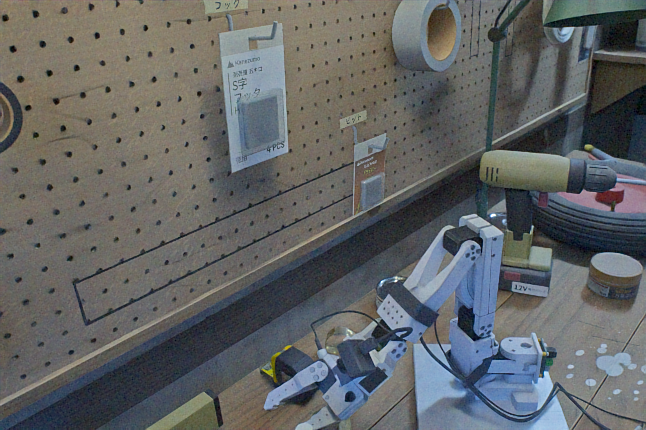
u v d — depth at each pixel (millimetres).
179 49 551
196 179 609
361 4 729
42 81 463
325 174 766
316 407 736
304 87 693
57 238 509
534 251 956
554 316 888
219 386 772
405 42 757
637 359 781
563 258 1052
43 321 519
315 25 679
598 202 1148
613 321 865
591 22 756
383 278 1016
